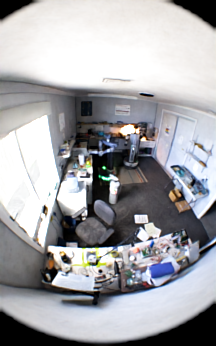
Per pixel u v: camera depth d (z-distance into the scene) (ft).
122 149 16.014
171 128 10.796
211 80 0.781
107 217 5.323
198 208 6.754
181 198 8.735
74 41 0.674
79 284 1.651
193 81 1.281
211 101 1.979
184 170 8.455
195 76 1.008
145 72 1.794
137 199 8.979
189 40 0.260
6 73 0.926
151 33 0.410
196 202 7.125
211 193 5.550
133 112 13.397
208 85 1.042
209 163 5.930
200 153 6.895
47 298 0.945
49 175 5.941
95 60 1.375
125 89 5.556
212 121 5.067
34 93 3.004
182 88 2.188
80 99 12.026
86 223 5.614
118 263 3.123
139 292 1.592
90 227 5.435
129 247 3.692
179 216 7.113
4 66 0.663
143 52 0.882
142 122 13.809
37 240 3.258
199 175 7.060
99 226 5.499
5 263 1.093
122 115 13.563
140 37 0.535
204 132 6.157
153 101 12.517
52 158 5.548
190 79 1.259
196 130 7.049
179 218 6.953
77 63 1.476
